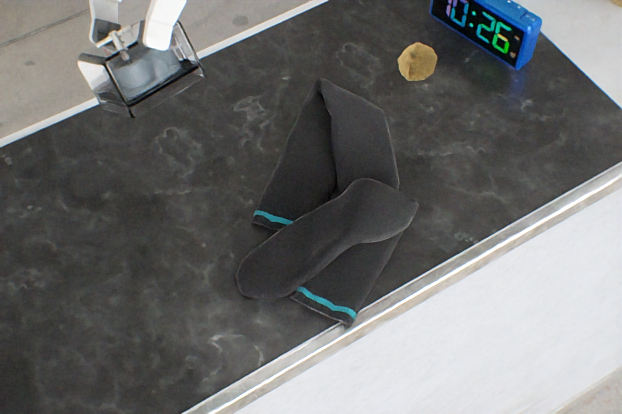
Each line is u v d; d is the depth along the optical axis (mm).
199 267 1005
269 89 1138
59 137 1096
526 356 1450
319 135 1089
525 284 1202
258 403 997
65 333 963
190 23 2431
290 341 960
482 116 1119
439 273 1003
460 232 1032
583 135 1105
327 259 985
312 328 968
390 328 1054
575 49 1177
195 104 1125
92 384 934
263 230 1031
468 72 1155
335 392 1103
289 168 1066
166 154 1085
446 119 1116
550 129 1109
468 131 1107
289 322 972
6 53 2367
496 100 1132
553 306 1338
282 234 1012
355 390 1136
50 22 2425
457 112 1122
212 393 930
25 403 924
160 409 921
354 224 998
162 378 938
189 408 922
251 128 1106
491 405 1547
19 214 1039
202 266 1006
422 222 1039
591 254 1261
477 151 1091
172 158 1082
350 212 1008
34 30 2410
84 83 2320
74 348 955
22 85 2313
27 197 1051
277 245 1007
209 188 1060
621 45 1181
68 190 1057
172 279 997
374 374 1133
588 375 1780
